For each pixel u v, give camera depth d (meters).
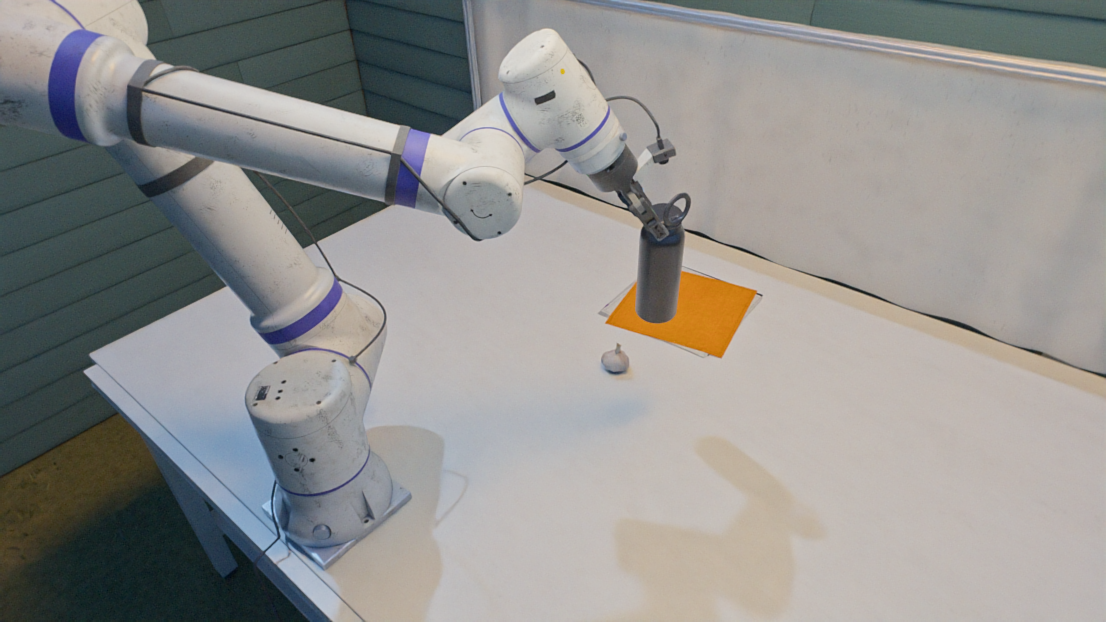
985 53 1.325
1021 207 1.416
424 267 1.879
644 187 2.025
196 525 1.977
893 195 1.567
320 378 1.086
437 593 1.116
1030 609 1.064
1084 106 1.268
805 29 1.494
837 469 1.285
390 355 1.590
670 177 1.928
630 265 1.851
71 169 2.316
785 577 1.117
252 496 1.284
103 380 1.562
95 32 0.818
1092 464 1.277
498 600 1.102
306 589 1.134
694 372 1.508
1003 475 1.263
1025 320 1.502
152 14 2.330
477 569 1.147
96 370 1.591
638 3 1.715
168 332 1.689
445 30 2.530
